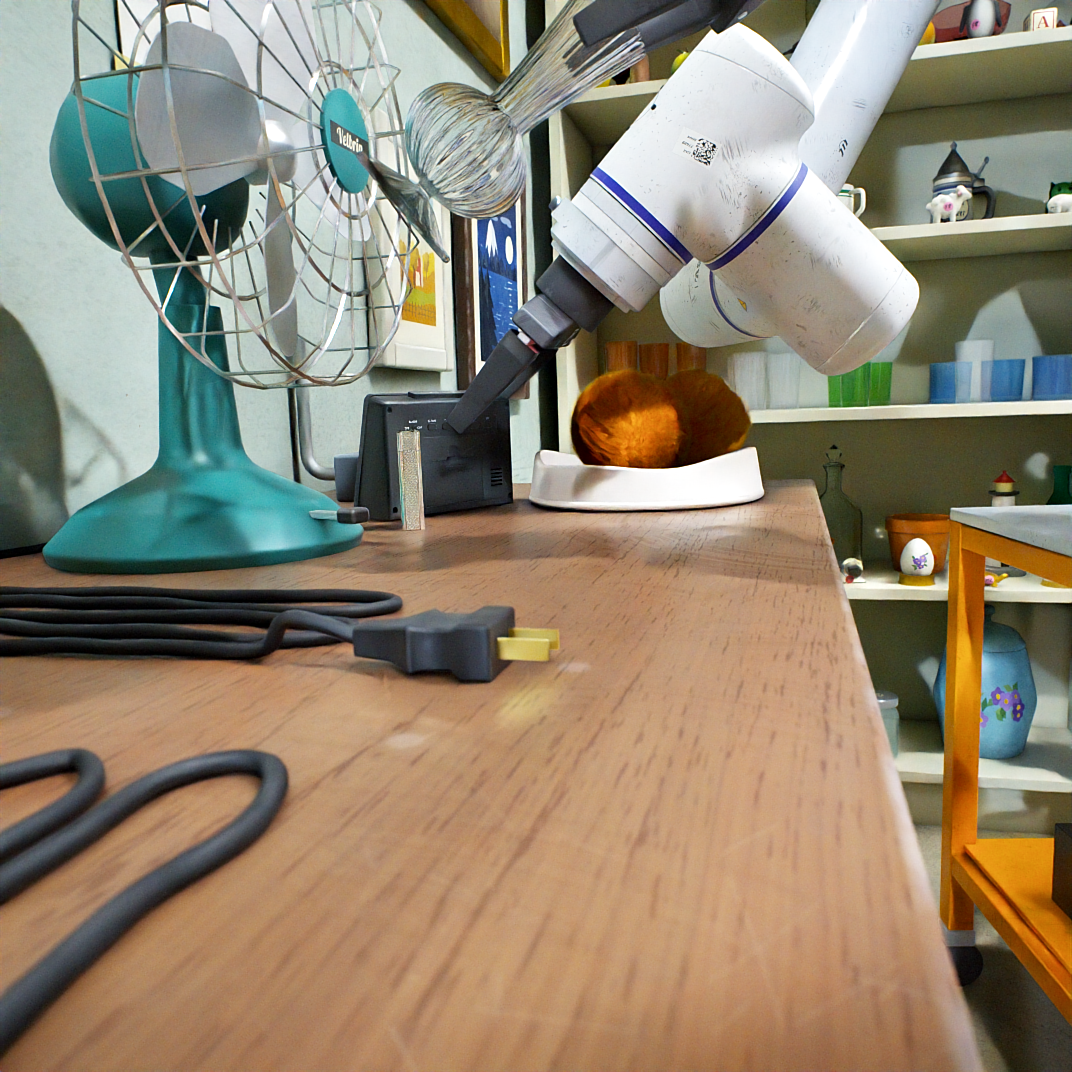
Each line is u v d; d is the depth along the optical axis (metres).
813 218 0.667
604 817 0.185
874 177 1.935
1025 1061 1.171
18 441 0.619
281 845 0.178
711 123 0.640
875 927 0.143
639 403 0.734
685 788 0.197
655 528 0.610
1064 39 1.548
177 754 0.228
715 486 0.710
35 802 0.202
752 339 0.810
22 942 0.147
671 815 0.184
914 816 1.828
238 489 0.543
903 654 2.058
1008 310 1.905
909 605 2.040
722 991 0.129
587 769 0.209
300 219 0.975
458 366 1.425
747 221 0.664
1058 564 0.974
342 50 1.065
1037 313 1.891
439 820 0.186
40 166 0.637
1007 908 1.147
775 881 0.158
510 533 0.612
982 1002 1.287
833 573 0.432
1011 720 1.802
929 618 2.033
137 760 0.225
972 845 1.282
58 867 0.172
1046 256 1.872
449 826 0.183
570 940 0.142
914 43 0.833
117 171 0.510
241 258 0.870
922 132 1.899
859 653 0.298
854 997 0.126
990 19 1.600
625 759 0.214
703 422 0.775
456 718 0.247
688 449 0.753
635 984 0.131
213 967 0.139
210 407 0.559
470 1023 0.124
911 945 0.138
